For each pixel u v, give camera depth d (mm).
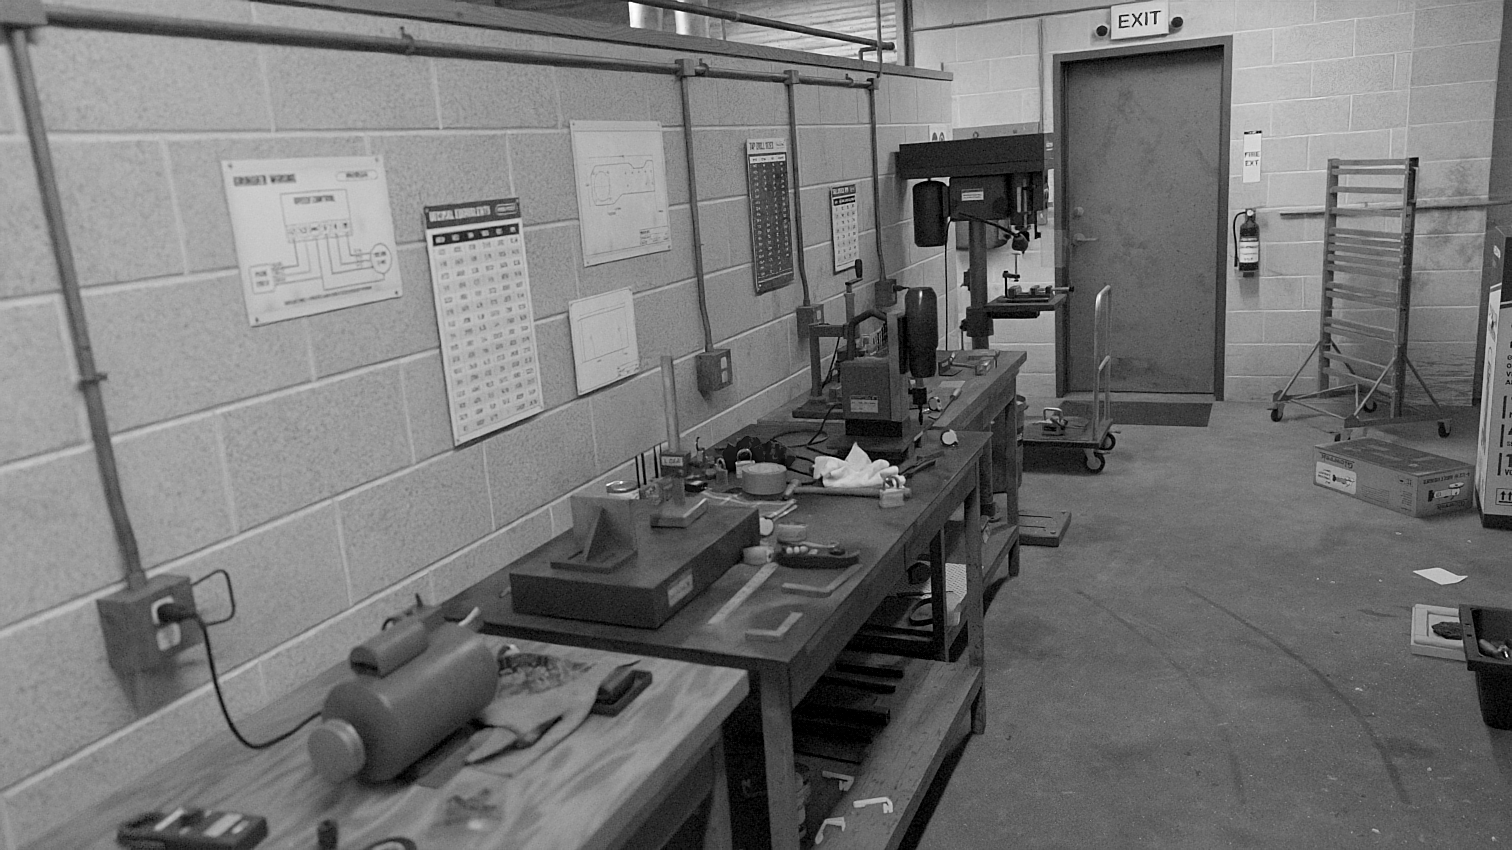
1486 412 4665
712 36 7798
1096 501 5278
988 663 3726
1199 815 2826
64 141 1481
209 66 1677
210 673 1709
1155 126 6963
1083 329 7432
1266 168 6605
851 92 4208
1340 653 3619
